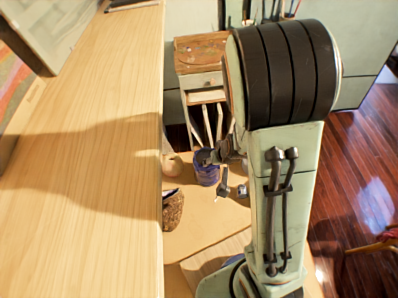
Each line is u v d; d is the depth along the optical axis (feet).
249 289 0.855
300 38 0.340
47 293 0.491
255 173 0.489
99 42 1.296
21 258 0.548
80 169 0.721
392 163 4.893
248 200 2.242
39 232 0.594
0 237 0.588
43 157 0.769
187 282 1.784
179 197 2.055
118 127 0.823
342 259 3.801
